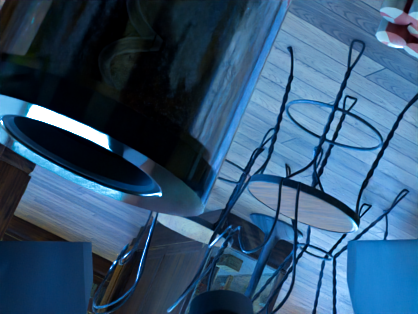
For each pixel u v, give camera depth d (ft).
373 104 10.606
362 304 0.750
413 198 12.982
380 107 10.606
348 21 9.048
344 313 22.499
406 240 0.645
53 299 0.691
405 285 0.651
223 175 15.695
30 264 0.641
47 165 0.743
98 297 31.525
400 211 13.729
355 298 0.768
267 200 9.841
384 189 13.118
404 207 13.490
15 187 19.955
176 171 0.615
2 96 0.605
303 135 12.423
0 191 19.844
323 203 9.134
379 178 12.784
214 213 18.105
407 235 14.679
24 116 0.629
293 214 9.943
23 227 29.103
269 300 12.300
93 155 0.728
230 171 15.315
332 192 14.185
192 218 12.173
